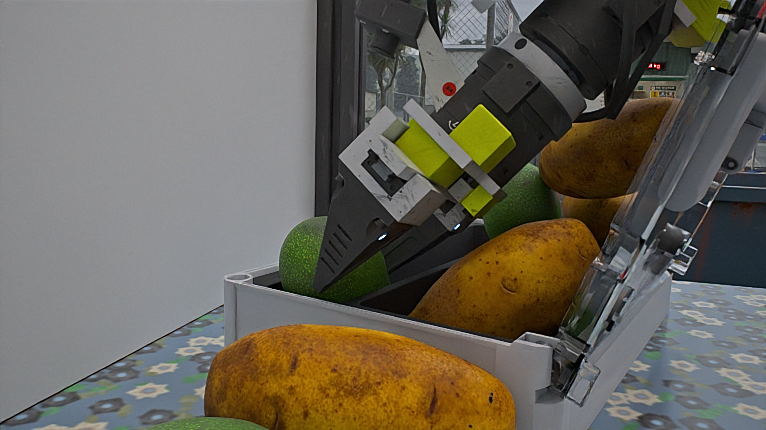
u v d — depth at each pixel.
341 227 0.291
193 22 0.413
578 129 0.384
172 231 0.407
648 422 0.308
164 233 0.399
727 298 0.538
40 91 0.297
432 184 0.289
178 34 0.398
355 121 0.624
